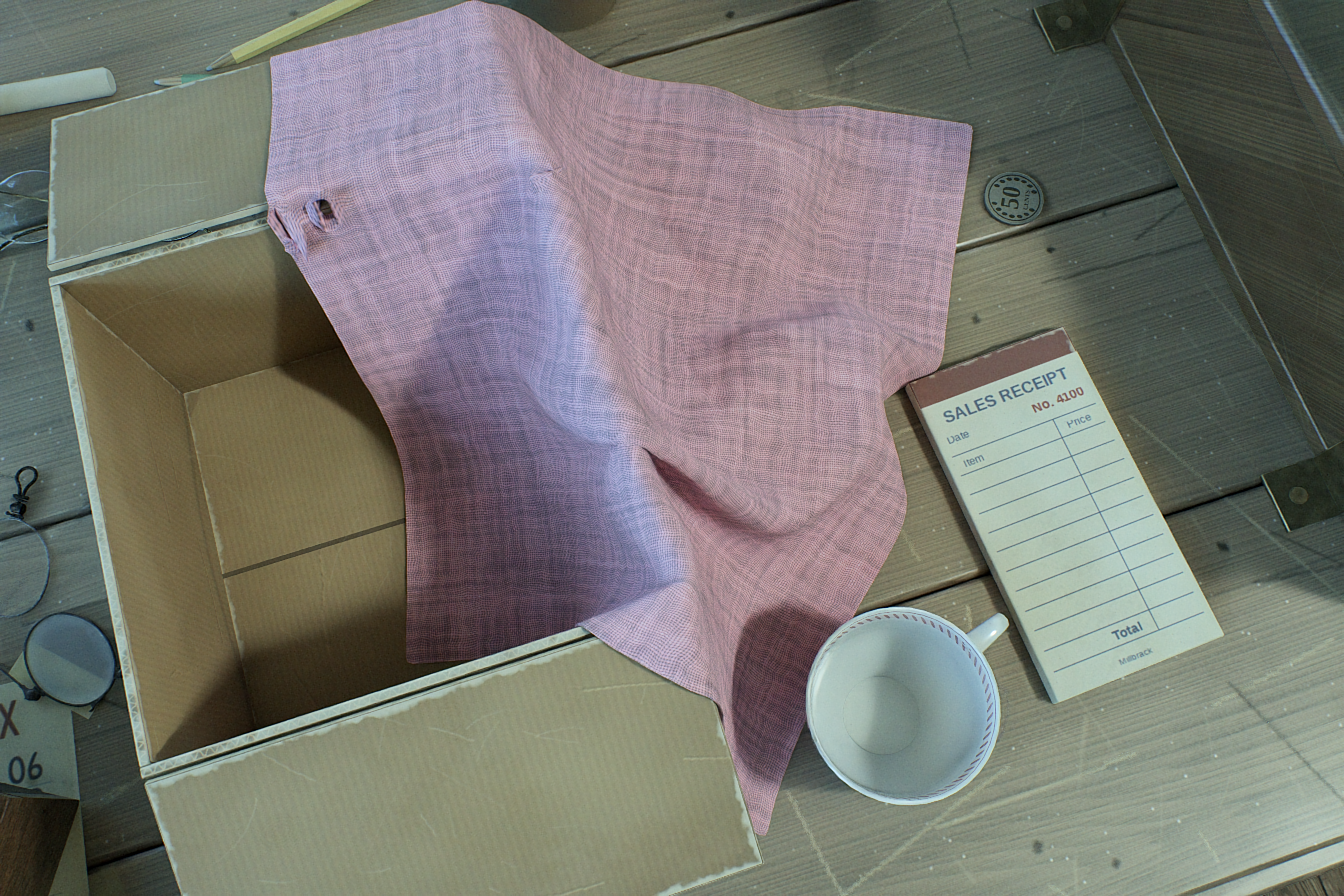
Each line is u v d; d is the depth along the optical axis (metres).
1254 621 0.565
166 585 0.490
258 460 0.584
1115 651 0.551
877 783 0.521
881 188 0.630
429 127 0.491
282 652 0.557
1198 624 0.555
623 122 0.614
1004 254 0.621
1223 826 0.537
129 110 0.528
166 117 0.522
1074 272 0.618
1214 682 0.556
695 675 0.430
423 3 0.667
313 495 0.579
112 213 0.487
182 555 0.520
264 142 0.504
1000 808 0.540
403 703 0.422
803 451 0.541
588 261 0.481
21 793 0.507
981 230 0.625
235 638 0.557
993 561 0.564
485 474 0.576
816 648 0.559
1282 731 0.550
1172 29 0.595
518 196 0.502
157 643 0.461
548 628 0.558
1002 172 0.635
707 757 0.434
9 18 0.665
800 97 0.649
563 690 0.428
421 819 0.424
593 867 0.431
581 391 0.464
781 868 0.532
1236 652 0.560
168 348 0.549
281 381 0.596
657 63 0.656
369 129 0.498
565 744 0.429
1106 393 0.598
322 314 0.565
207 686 0.501
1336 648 0.561
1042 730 0.550
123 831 0.537
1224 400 0.597
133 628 0.442
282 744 0.418
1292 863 0.537
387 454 0.585
